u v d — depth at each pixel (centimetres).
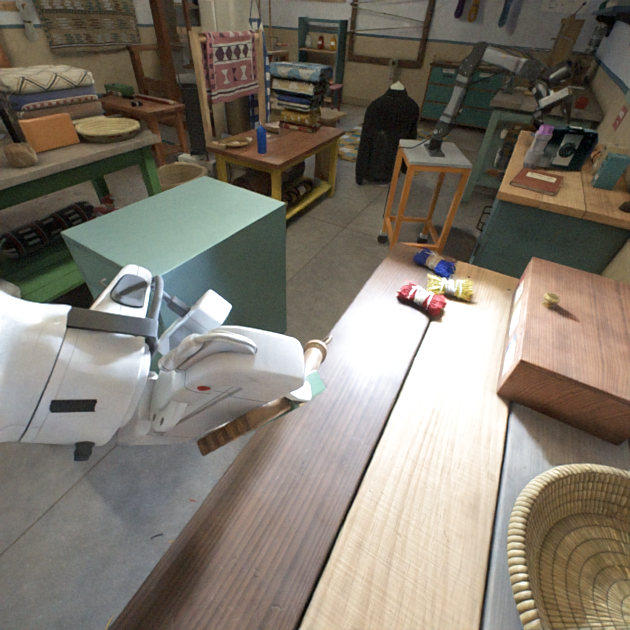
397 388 51.6
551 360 45.9
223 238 98.8
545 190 121.2
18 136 148.6
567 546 36.3
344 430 46.1
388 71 513.5
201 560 34.7
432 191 305.7
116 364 21.2
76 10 373.9
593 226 115.9
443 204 285.8
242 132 263.0
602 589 33.7
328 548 36.0
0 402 17.4
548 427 47.7
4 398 17.6
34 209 248.6
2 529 100.3
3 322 18.6
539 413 49.3
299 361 24.6
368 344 58.1
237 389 24.3
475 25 436.5
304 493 39.9
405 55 491.7
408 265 76.8
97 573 93.7
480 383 52.9
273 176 205.0
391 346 58.0
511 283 73.3
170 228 101.8
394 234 189.9
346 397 50.0
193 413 28.0
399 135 278.4
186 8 314.1
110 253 90.5
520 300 60.7
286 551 35.6
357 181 303.6
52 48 367.0
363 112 529.9
